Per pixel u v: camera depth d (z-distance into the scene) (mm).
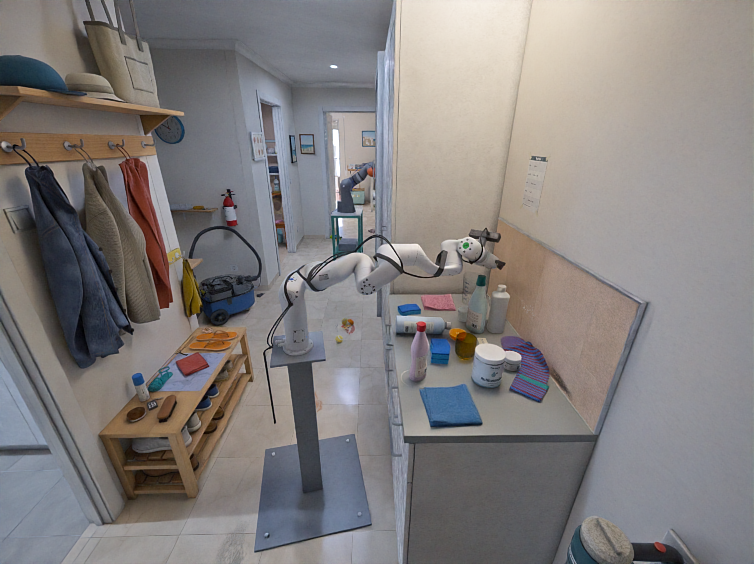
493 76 1438
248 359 2407
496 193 1636
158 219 1924
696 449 675
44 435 1354
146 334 1818
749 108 580
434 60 1411
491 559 1193
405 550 1168
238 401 2302
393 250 1181
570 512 1094
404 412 1029
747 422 584
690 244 683
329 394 2366
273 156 5553
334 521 1570
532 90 1340
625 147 854
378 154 2785
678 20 712
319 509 1621
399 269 1182
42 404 1283
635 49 824
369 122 8792
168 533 1537
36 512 1628
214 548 1480
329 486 1727
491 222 1694
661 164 750
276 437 2025
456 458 986
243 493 1707
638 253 814
